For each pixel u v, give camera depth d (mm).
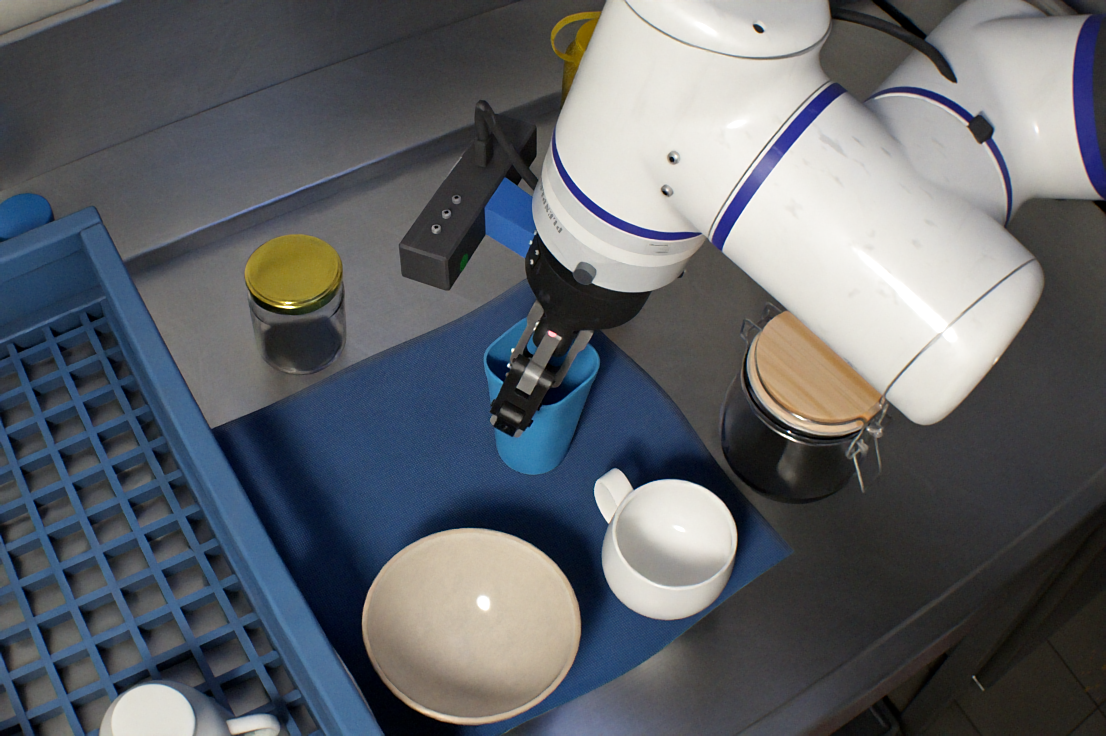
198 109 1091
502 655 777
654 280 665
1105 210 1235
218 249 1012
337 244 1014
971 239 521
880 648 761
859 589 810
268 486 869
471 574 792
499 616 789
